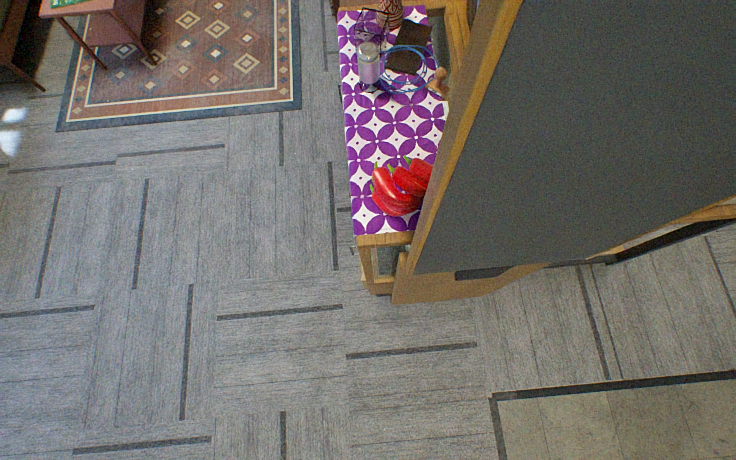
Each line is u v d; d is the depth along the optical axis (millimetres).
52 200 1962
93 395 1647
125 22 1957
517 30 186
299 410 1604
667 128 295
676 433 1535
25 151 2064
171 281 1803
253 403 1618
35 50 2295
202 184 1966
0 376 1685
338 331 1705
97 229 1901
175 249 1854
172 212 1919
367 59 867
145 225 1901
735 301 1696
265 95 2131
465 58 233
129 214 1923
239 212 1908
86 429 1604
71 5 1837
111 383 1661
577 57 208
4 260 1862
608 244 703
